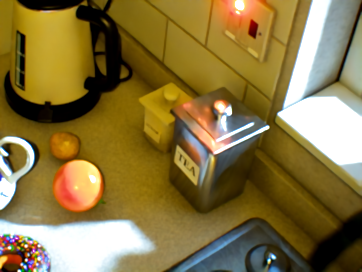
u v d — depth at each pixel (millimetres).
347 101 880
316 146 802
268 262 823
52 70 978
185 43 997
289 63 815
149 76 1111
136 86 1122
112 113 1061
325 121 842
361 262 795
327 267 836
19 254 780
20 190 912
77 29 961
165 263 829
